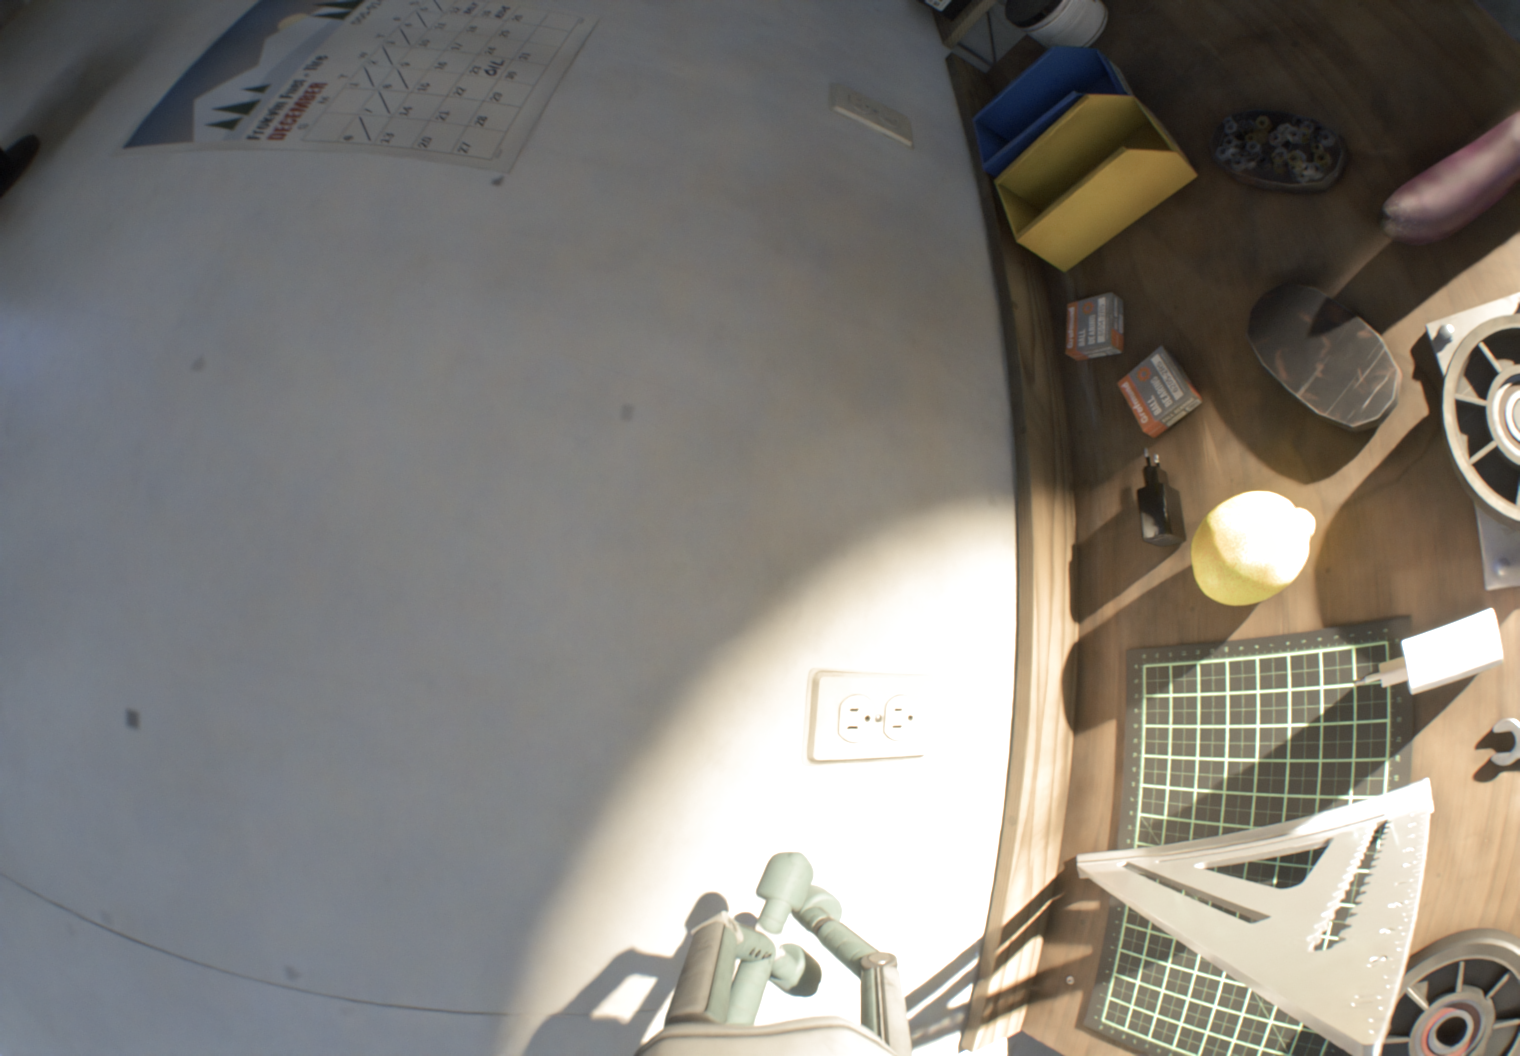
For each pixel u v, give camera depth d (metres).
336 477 0.264
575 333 0.333
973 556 0.439
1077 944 0.365
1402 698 0.178
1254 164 0.258
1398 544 0.195
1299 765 0.239
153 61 0.172
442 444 0.292
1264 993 0.081
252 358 0.244
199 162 0.218
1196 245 0.341
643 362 0.349
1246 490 0.312
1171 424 0.377
